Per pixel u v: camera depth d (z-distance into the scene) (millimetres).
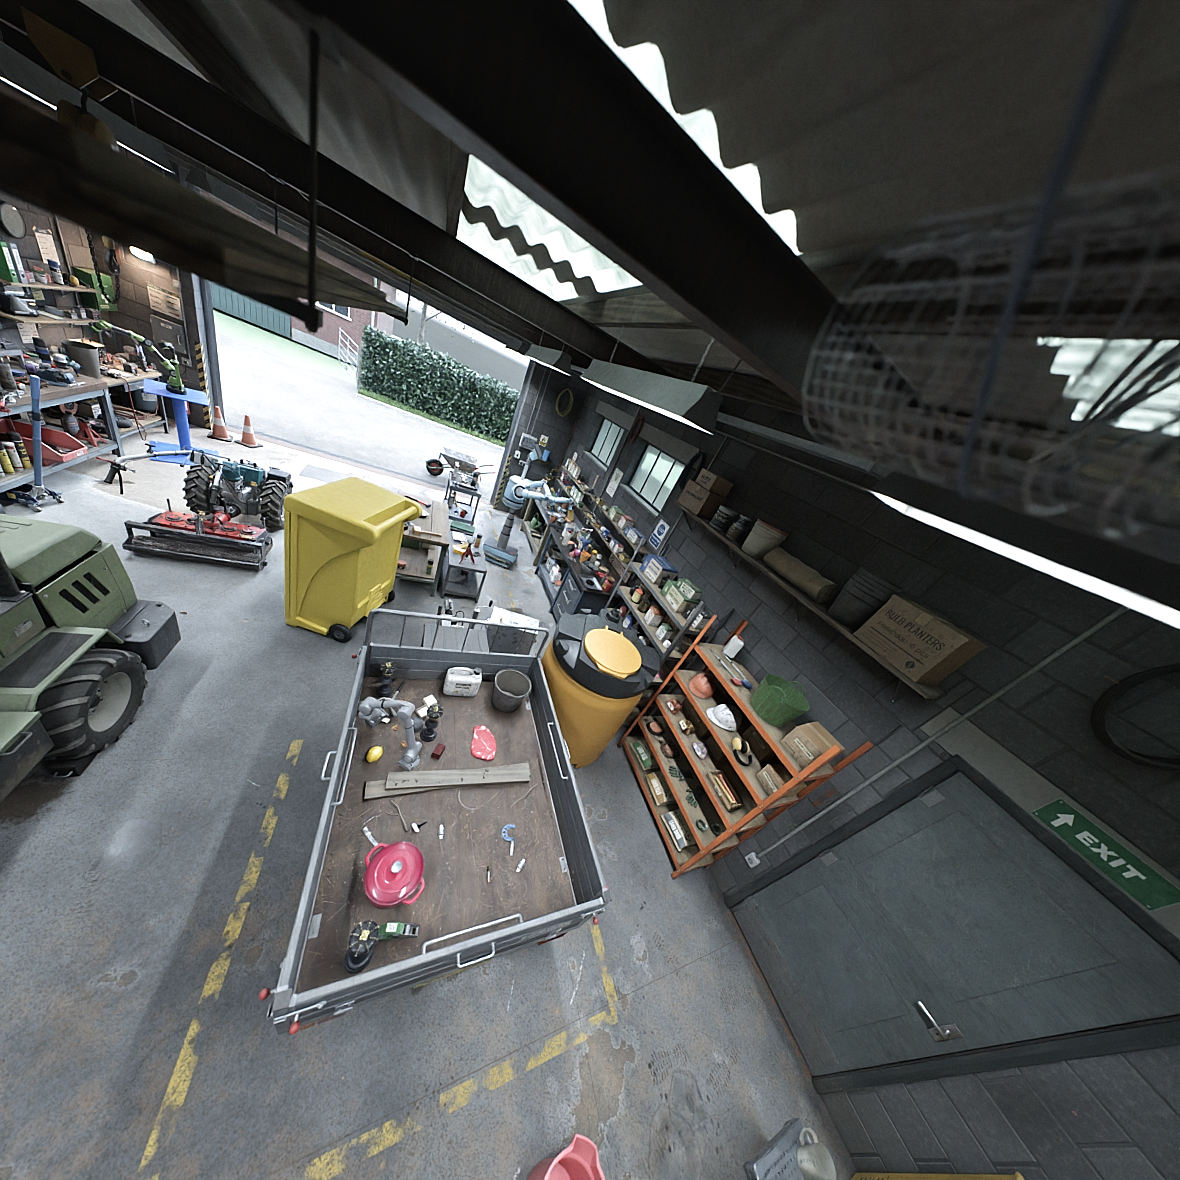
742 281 871
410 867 1625
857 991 2000
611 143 665
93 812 1820
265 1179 1281
